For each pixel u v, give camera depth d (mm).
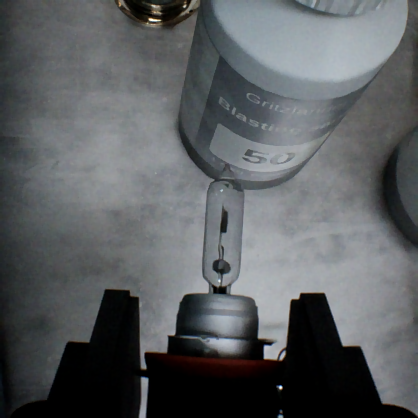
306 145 347
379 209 423
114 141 425
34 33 449
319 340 117
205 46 304
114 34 454
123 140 425
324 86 273
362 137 441
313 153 383
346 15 253
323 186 425
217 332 125
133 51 450
